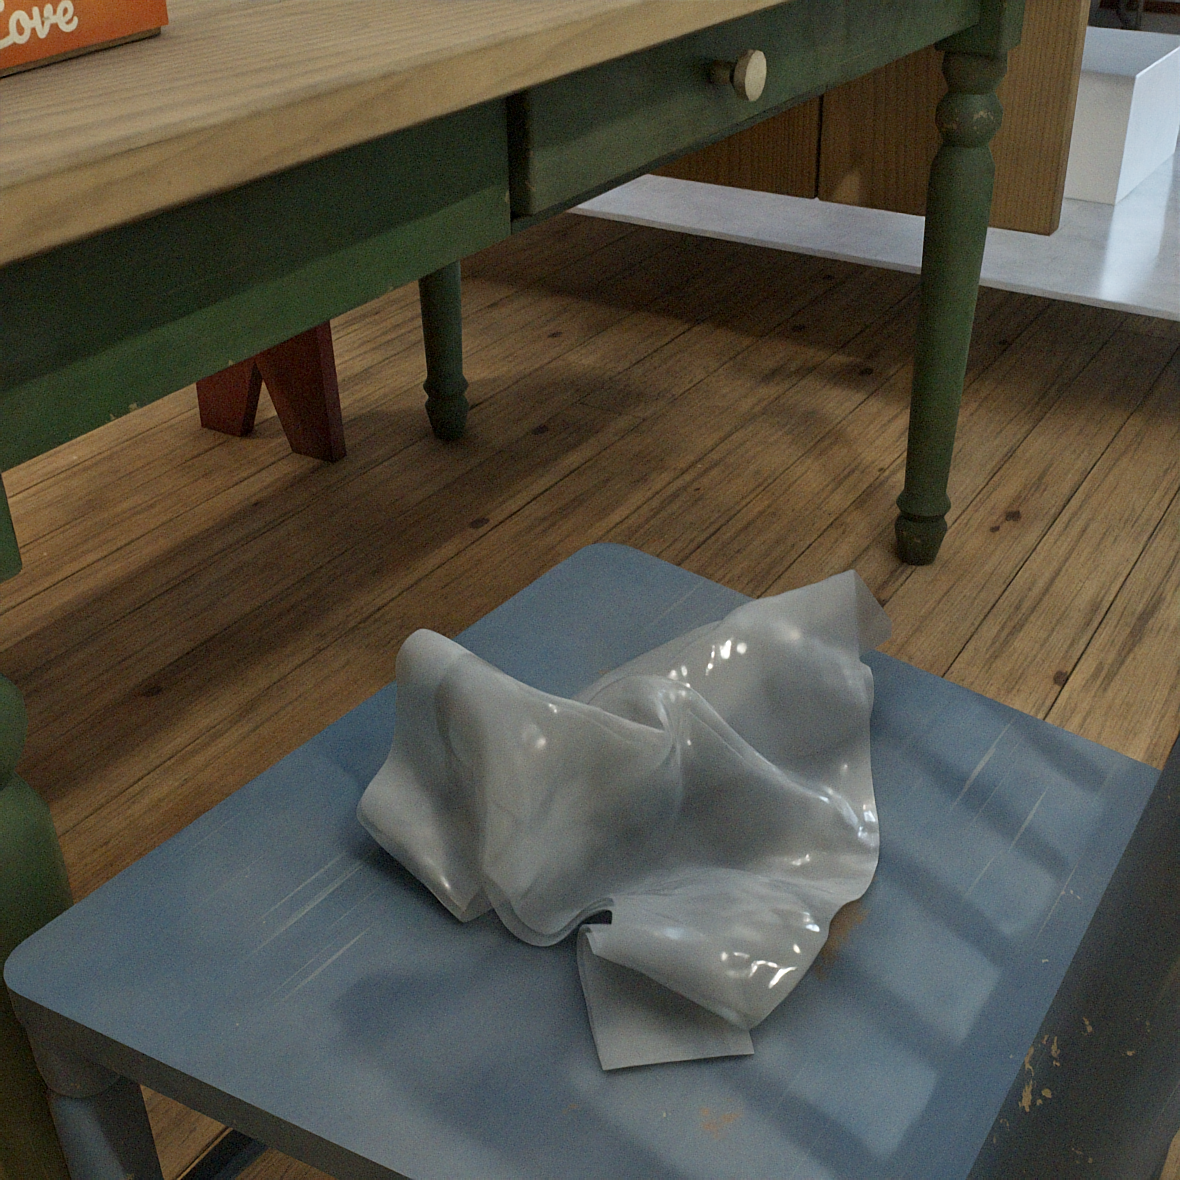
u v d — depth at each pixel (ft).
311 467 6.592
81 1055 1.860
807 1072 1.747
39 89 1.905
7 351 1.837
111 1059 1.826
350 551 5.915
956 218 5.032
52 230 1.597
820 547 5.911
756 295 8.527
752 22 3.250
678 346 7.836
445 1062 1.765
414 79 2.055
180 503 6.296
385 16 2.359
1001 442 6.759
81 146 1.634
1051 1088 1.036
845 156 5.650
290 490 6.394
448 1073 1.750
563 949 1.929
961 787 2.215
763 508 6.209
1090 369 7.516
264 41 2.180
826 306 8.357
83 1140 1.990
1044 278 6.469
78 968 1.903
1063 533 5.995
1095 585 5.630
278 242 2.206
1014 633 5.339
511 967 1.901
